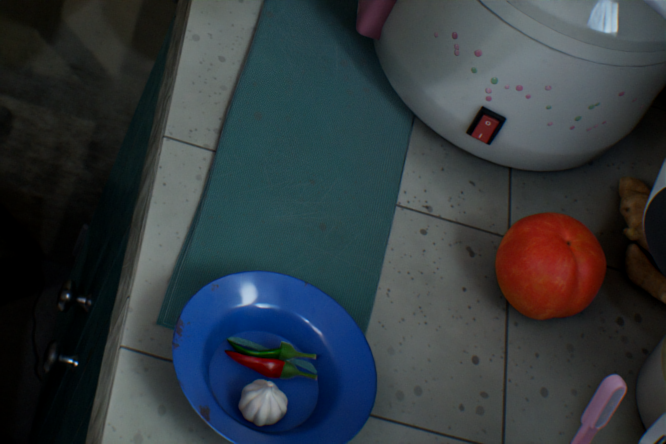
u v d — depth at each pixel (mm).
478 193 1382
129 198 1618
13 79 1959
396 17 1382
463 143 1380
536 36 1277
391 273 1300
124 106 1967
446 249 1332
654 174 1457
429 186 1372
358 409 1173
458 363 1261
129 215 1569
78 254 2022
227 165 1320
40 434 1810
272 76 1398
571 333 1311
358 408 1173
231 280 1210
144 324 1204
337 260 1290
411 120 1413
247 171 1323
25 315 2132
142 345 1192
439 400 1233
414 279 1303
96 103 1969
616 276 1365
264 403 1157
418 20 1352
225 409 1170
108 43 1897
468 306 1300
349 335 1211
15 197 2113
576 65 1287
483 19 1296
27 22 1890
